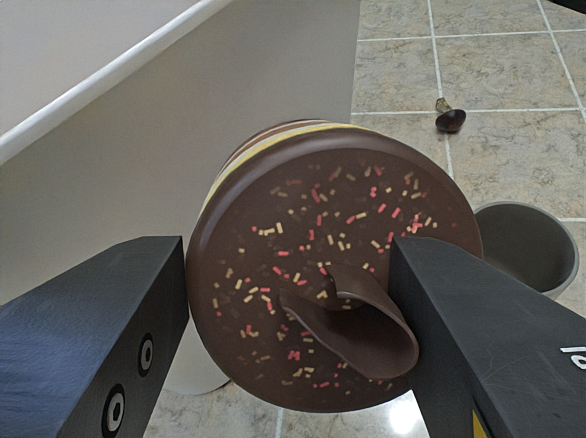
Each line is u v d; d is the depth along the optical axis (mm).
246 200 101
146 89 132
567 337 69
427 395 80
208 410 356
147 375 80
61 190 126
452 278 87
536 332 70
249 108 180
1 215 115
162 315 90
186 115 152
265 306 110
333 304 112
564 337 69
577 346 66
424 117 524
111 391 63
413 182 106
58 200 127
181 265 105
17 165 111
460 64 573
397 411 338
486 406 56
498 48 583
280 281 108
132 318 72
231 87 164
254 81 174
